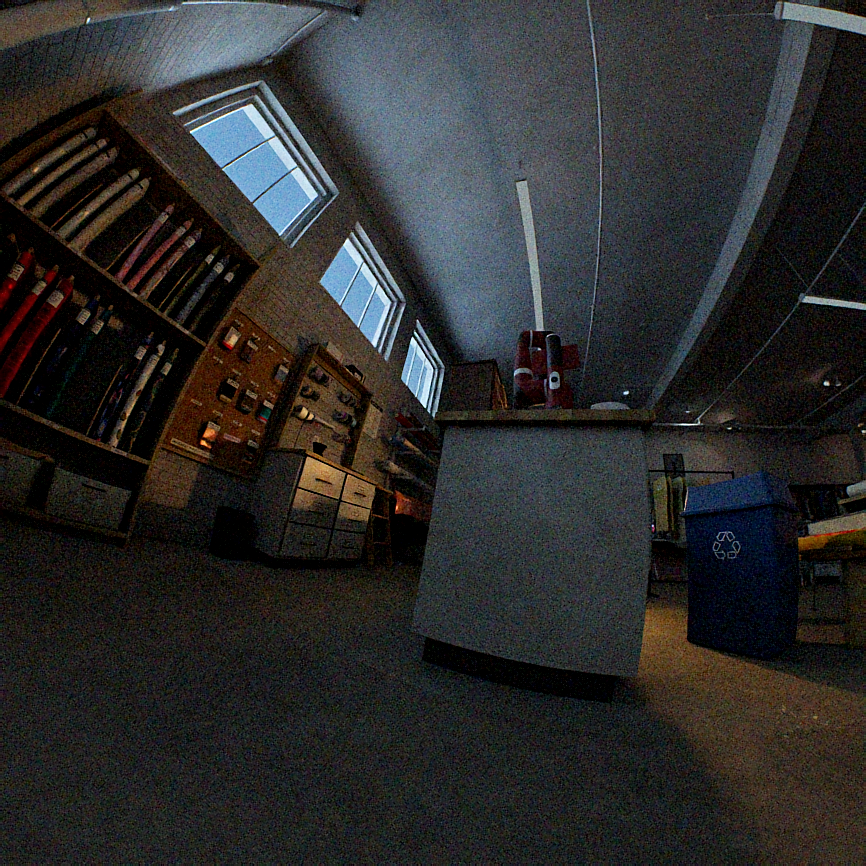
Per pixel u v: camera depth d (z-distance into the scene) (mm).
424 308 4475
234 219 1441
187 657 413
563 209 2502
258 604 882
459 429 1032
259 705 367
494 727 439
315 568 1824
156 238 1004
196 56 568
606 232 2591
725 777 161
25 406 472
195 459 1384
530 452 887
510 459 906
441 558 861
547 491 815
